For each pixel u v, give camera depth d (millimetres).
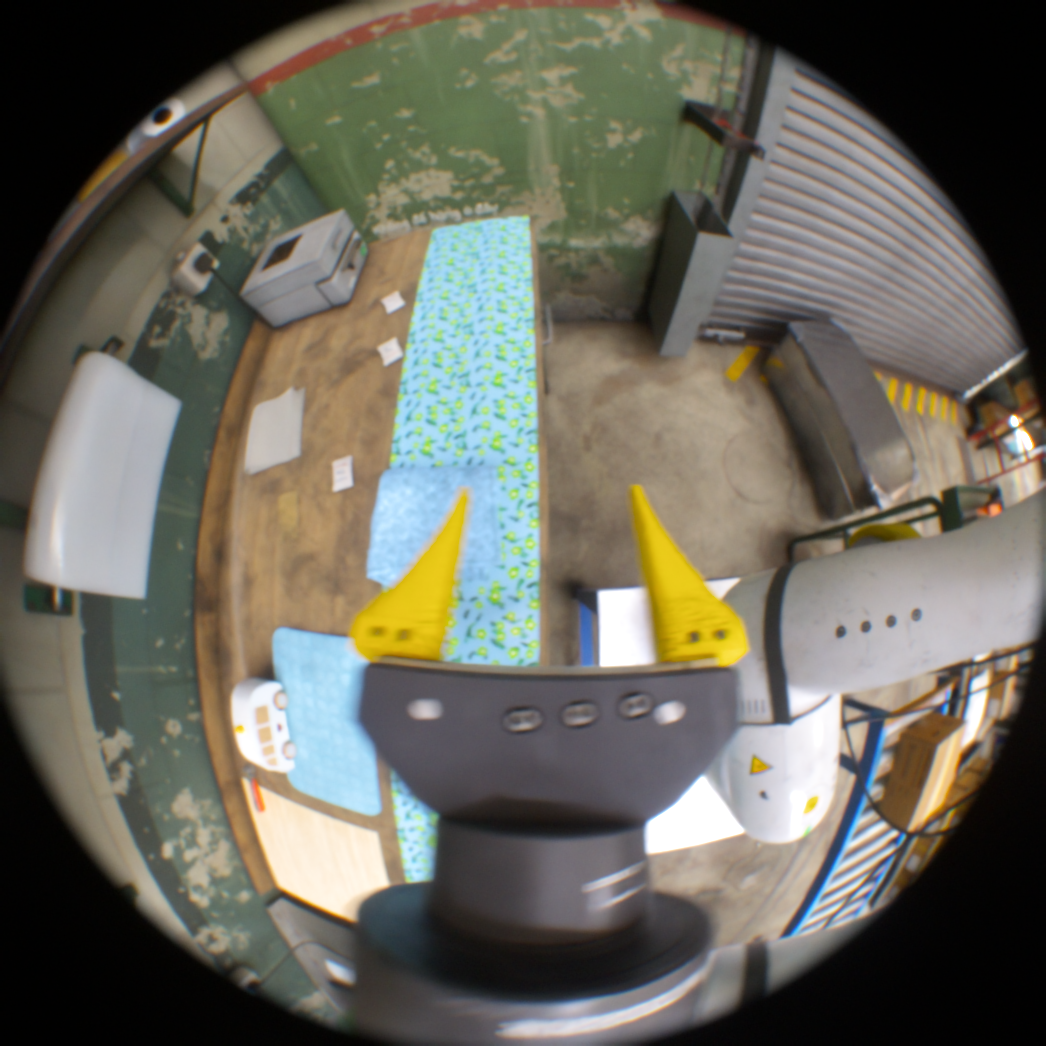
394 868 427
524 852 52
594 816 66
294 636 533
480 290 619
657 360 1413
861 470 905
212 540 574
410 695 91
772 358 1216
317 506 576
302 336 674
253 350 653
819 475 1174
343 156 604
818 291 930
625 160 666
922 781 276
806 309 1047
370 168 676
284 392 645
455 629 504
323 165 616
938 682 475
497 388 567
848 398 917
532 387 559
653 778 70
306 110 392
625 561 1280
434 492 513
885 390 1207
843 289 848
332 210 809
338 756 482
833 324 977
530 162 711
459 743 82
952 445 1044
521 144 644
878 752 457
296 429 612
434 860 59
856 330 1035
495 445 548
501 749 80
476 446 552
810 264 809
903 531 655
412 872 422
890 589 144
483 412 562
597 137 596
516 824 67
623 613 483
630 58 298
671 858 977
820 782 183
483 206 888
